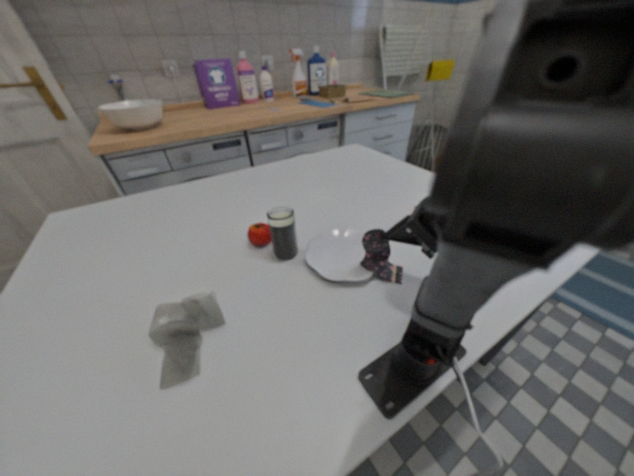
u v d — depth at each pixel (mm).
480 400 974
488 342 425
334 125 1460
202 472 304
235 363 411
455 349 311
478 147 112
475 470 814
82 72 1221
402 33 1915
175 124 1123
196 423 345
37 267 622
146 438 334
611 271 1488
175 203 872
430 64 1861
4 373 411
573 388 996
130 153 1009
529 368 1063
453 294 214
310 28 1663
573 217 104
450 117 2592
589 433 880
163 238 704
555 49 135
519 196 109
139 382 392
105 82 1281
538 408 946
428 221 405
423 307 271
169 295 534
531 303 486
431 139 2526
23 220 1260
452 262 175
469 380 1033
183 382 390
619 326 1201
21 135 1107
